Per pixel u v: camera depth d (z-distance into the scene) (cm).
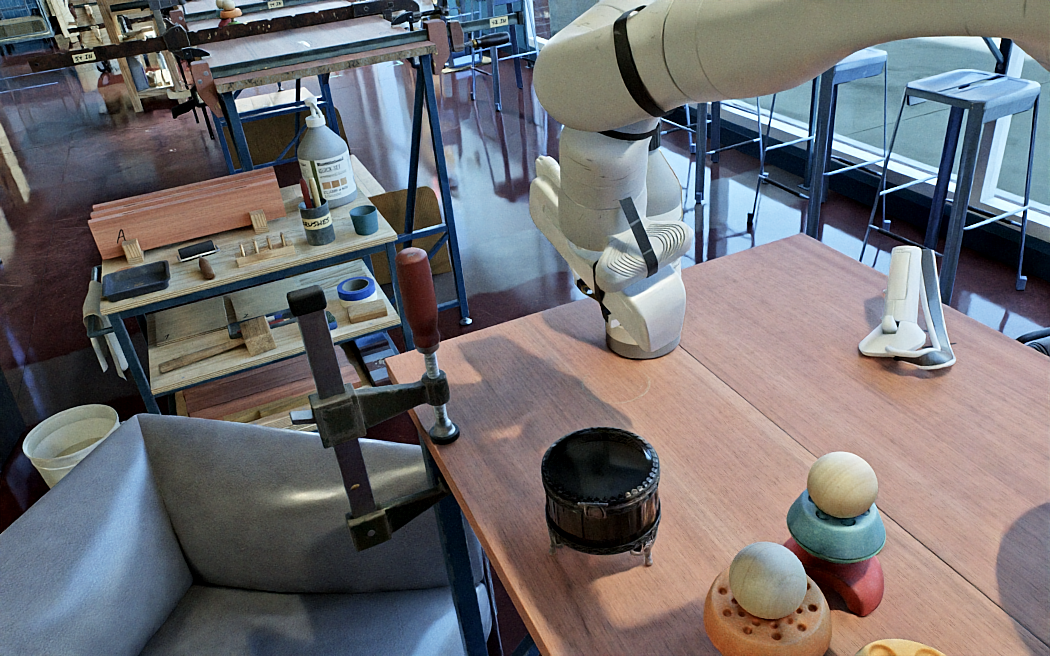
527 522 71.2
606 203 63.6
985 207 316.2
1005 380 81.9
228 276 207.5
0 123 674.1
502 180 445.0
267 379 253.2
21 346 332.6
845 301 98.0
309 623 135.4
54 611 122.0
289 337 229.4
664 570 65.1
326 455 138.1
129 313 201.7
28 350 329.9
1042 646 56.1
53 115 680.6
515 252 364.5
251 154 501.0
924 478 71.1
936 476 71.2
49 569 124.8
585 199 63.7
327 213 216.6
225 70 242.5
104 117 657.3
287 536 136.1
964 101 254.0
